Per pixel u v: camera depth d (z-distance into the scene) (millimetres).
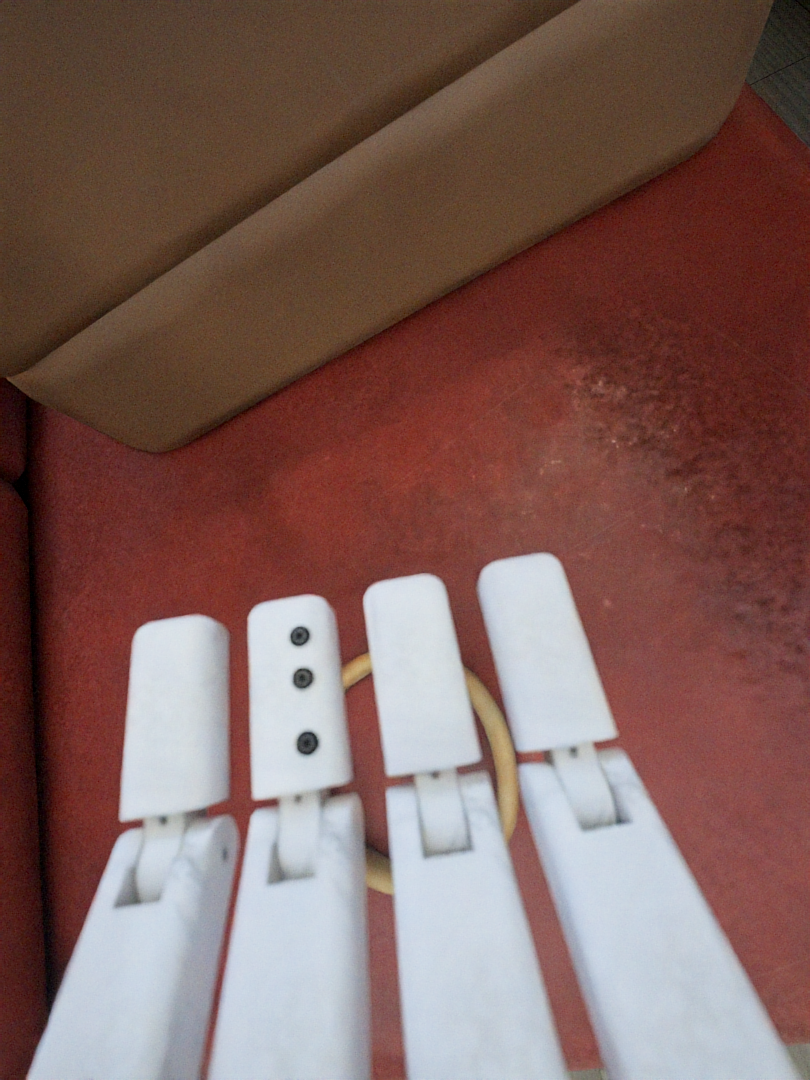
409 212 143
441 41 106
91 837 189
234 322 157
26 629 212
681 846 127
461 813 59
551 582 69
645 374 160
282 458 202
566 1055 128
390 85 111
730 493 143
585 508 157
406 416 187
